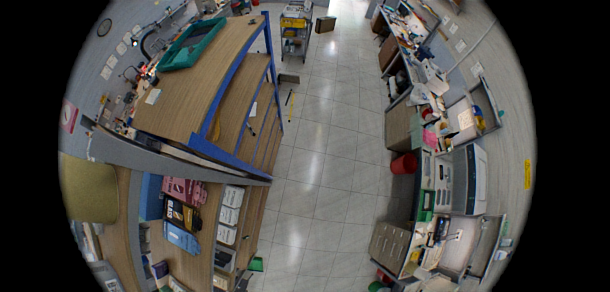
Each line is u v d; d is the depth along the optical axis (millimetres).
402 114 1492
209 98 324
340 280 1404
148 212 344
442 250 795
